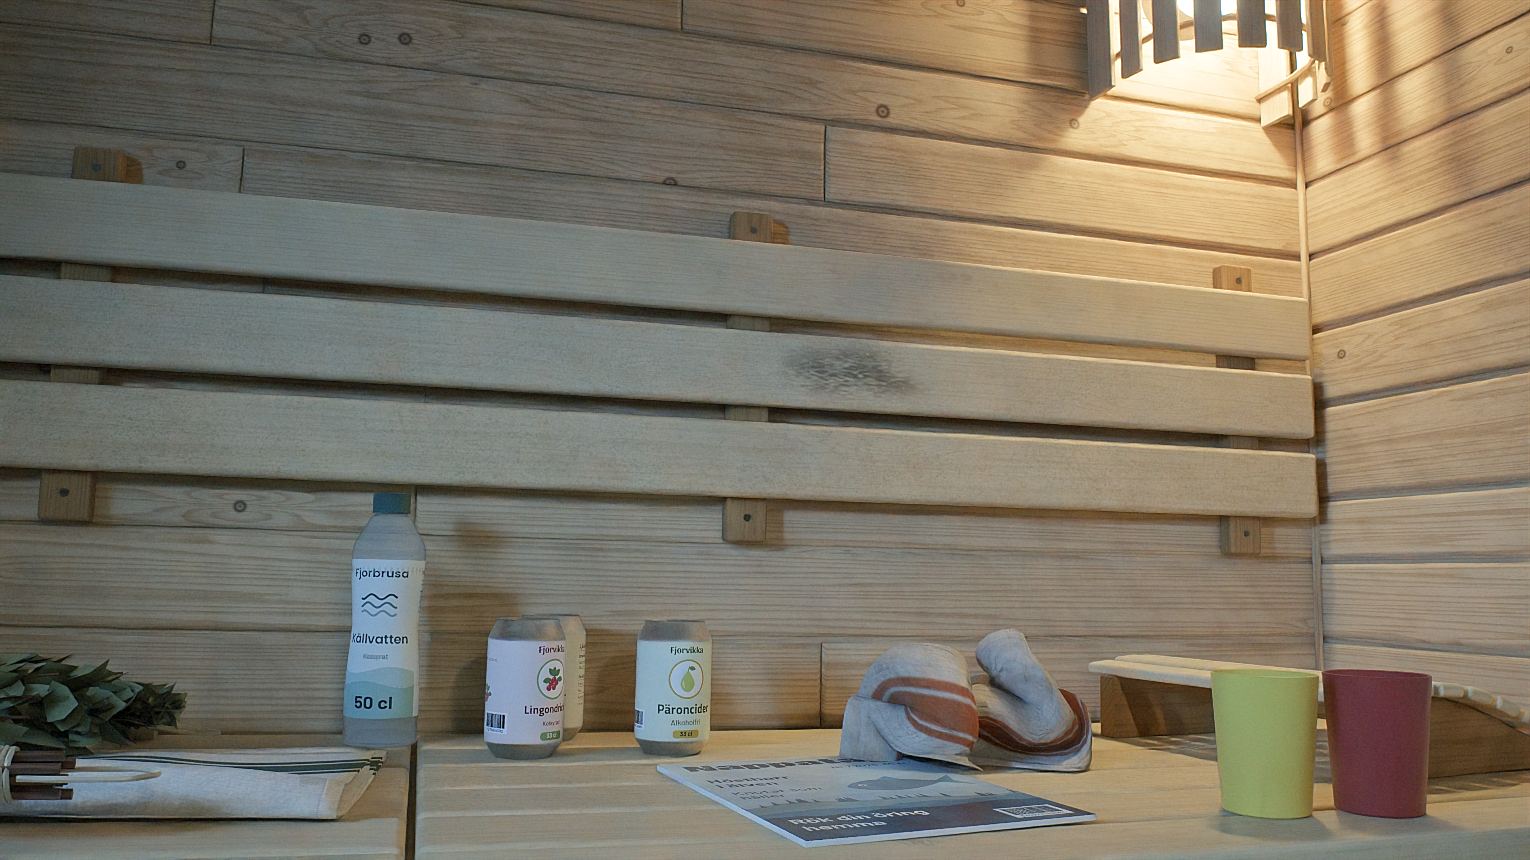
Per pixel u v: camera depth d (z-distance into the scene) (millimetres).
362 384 1150
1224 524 1386
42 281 1044
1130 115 1431
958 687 962
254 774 719
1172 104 1453
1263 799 782
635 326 1188
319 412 1096
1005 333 1305
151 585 1077
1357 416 1379
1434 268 1279
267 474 1079
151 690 894
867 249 1314
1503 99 1206
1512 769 984
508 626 988
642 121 1260
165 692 894
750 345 1219
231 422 1074
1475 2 1237
